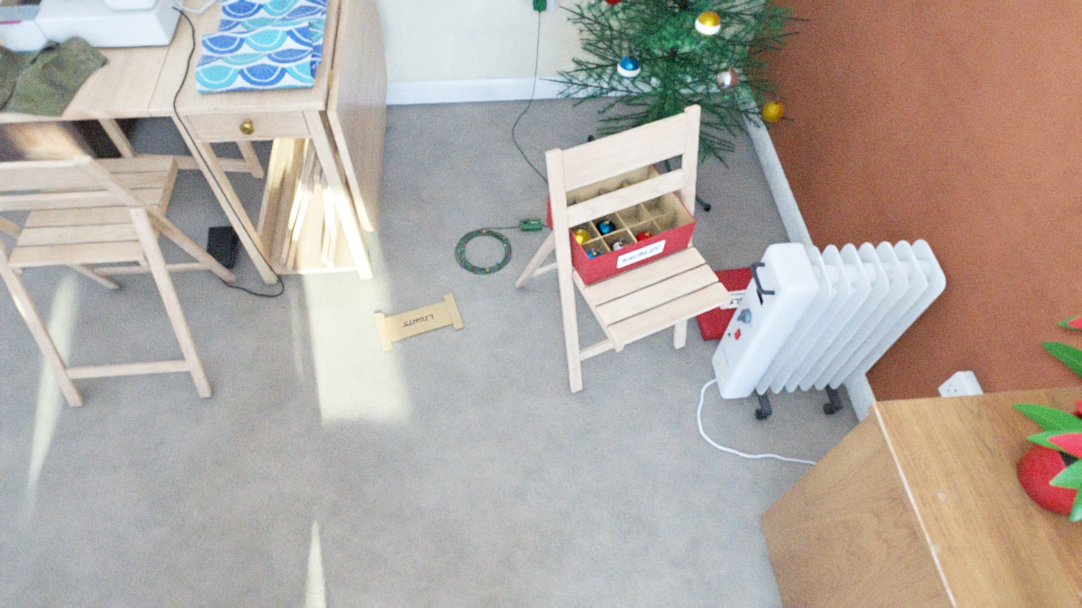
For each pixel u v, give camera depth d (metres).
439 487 1.810
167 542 1.711
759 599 1.673
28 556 1.683
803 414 1.961
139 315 2.088
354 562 1.696
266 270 2.106
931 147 1.585
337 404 1.938
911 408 1.099
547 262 2.248
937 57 1.545
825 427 1.939
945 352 1.580
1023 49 1.300
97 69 1.598
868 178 1.855
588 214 1.597
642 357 2.053
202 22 1.712
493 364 2.026
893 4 1.696
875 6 1.774
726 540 1.752
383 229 2.309
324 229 2.218
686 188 1.682
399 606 1.642
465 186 2.433
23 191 2.361
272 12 1.696
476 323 2.106
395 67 2.547
